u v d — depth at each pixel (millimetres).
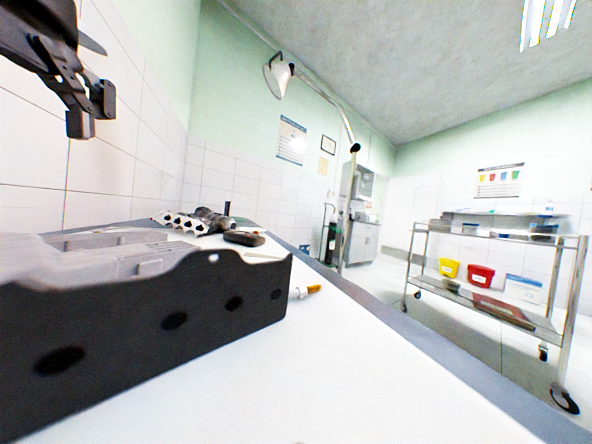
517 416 82
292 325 123
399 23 1351
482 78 1733
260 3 1331
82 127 169
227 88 1383
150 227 455
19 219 294
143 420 61
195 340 86
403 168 3257
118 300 65
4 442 51
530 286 1674
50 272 107
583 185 1577
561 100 1731
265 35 1538
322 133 2108
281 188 1805
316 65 1816
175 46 867
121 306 66
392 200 3266
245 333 106
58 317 56
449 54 1539
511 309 875
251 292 106
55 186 348
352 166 604
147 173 720
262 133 1611
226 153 1426
